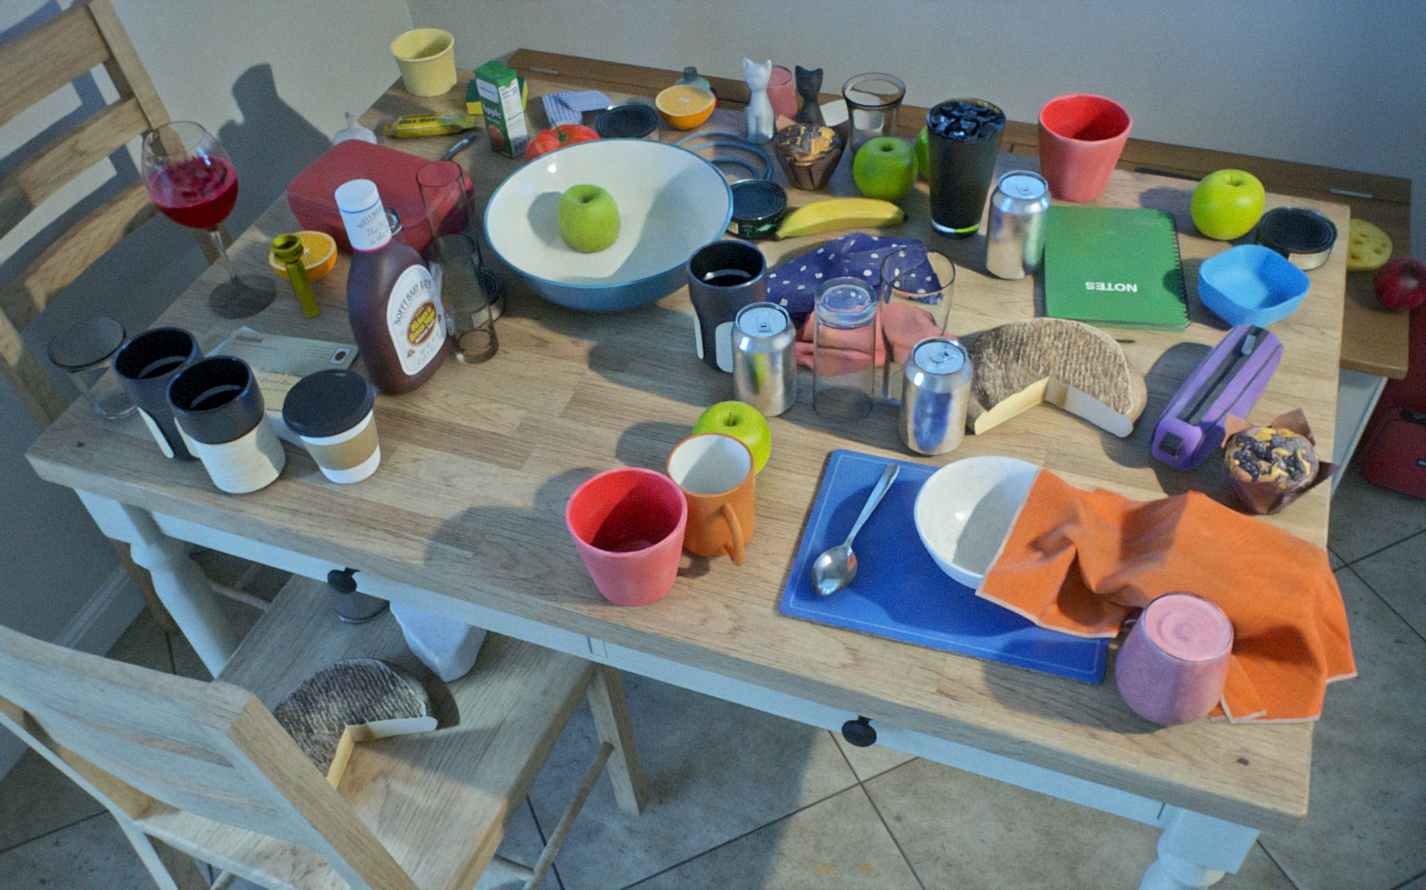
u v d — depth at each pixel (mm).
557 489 1275
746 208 1531
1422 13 1852
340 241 1557
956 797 1841
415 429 1346
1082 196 1538
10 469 1848
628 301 1391
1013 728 1061
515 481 1286
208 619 1599
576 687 1475
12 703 1179
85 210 1868
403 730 1434
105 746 1070
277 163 2250
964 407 1232
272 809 1107
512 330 1447
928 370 1200
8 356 1641
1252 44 1972
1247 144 2092
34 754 1981
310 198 1528
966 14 2106
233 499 1292
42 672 940
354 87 2410
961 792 1846
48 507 1932
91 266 1903
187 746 1029
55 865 1850
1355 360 1760
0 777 1948
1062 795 1171
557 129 1595
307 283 1450
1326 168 2063
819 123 1628
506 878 1796
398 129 1720
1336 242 1469
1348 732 1876
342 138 1668
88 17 1657
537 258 1509
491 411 1358
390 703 1428
